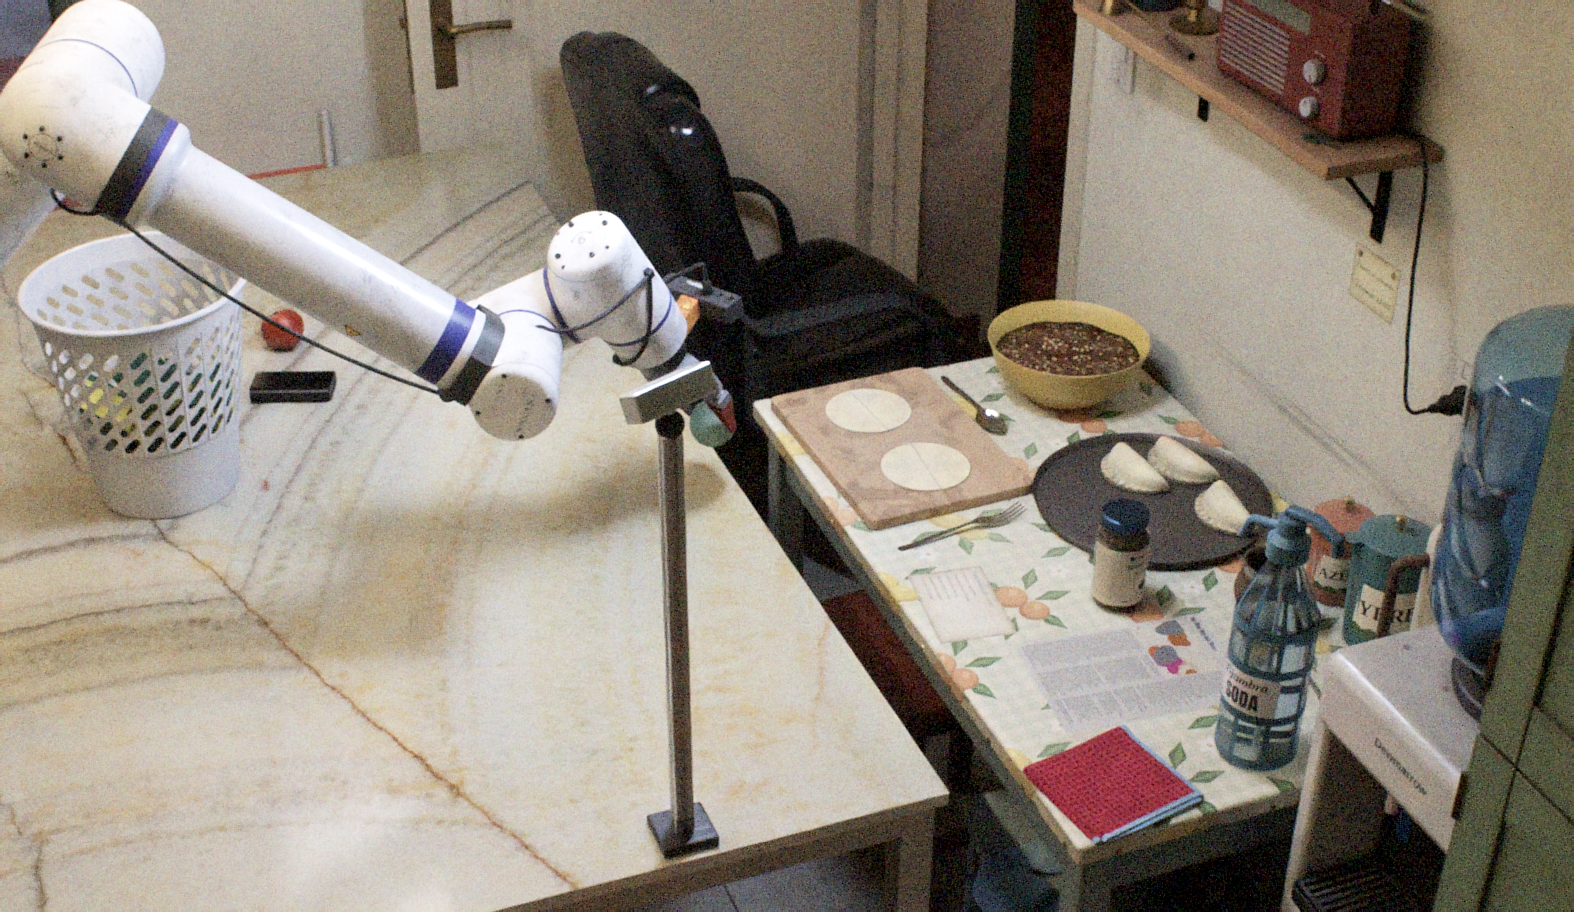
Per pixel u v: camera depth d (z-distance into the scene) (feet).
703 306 8.147
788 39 12.732
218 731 7.260
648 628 7.804
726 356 11.025
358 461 8.850
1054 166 18.398
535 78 12.193
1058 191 17.923
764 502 12.913
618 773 7.075
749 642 7.728
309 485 8.682
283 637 7.748
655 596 7.985
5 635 7.748
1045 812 7.349
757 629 7.799
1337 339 8.562
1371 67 7.492
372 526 8.410
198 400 8.389
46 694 7.435
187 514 8.486
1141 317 10.177
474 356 7.251
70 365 7.973
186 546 8.280
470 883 6.600
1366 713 6.698
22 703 7.388
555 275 7.617
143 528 8.394
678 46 12.459
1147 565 8.583
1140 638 8.177
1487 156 7.390
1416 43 7.657
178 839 6.767
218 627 7.801
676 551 6.174
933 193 14.670
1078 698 7.846
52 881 6.582
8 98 6.693
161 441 8.436
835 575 12.854
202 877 6.610
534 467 8.807
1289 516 7.033
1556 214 7.088
